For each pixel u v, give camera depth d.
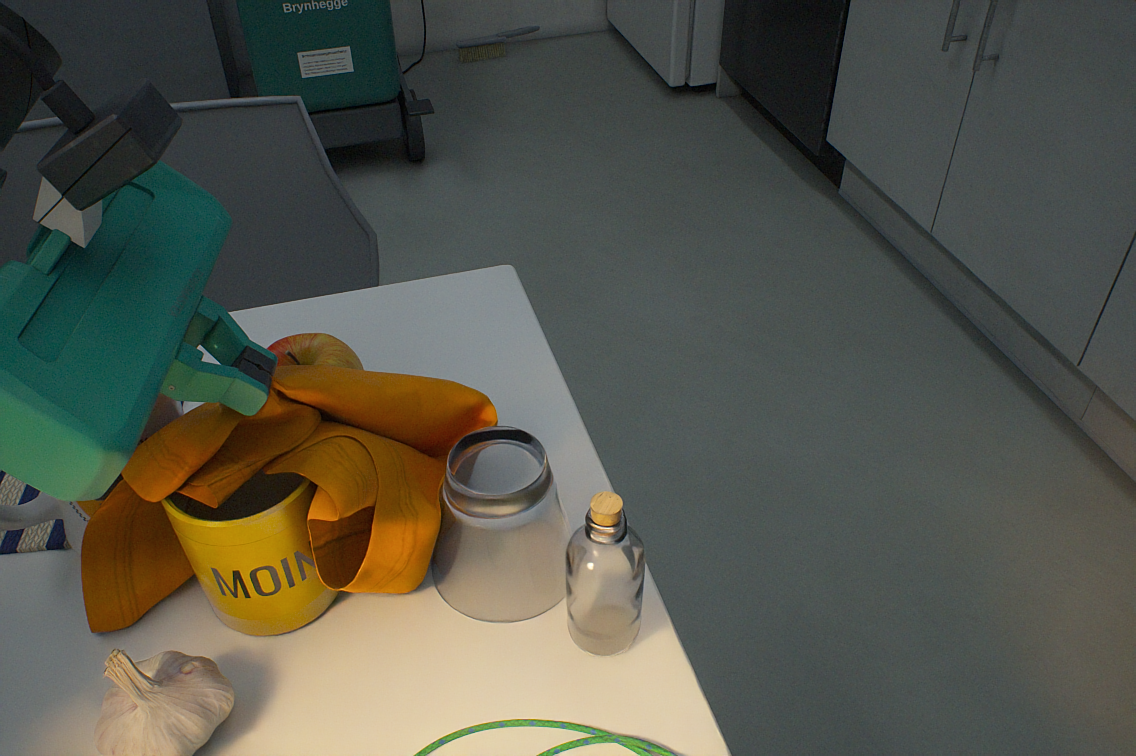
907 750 1.218
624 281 2.047
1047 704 1.264
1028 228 1.615
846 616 1.379
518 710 0.468
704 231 2.198
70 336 0.366
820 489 1.572
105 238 0.418
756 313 1.950
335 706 0.471
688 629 1.367
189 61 2.453
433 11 2.994
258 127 0.903
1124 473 1.586
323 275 0.993
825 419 1.702
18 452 0.337
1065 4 1.439
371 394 0.491
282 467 0.463
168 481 0.446
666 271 2.073
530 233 2.204
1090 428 1.651
